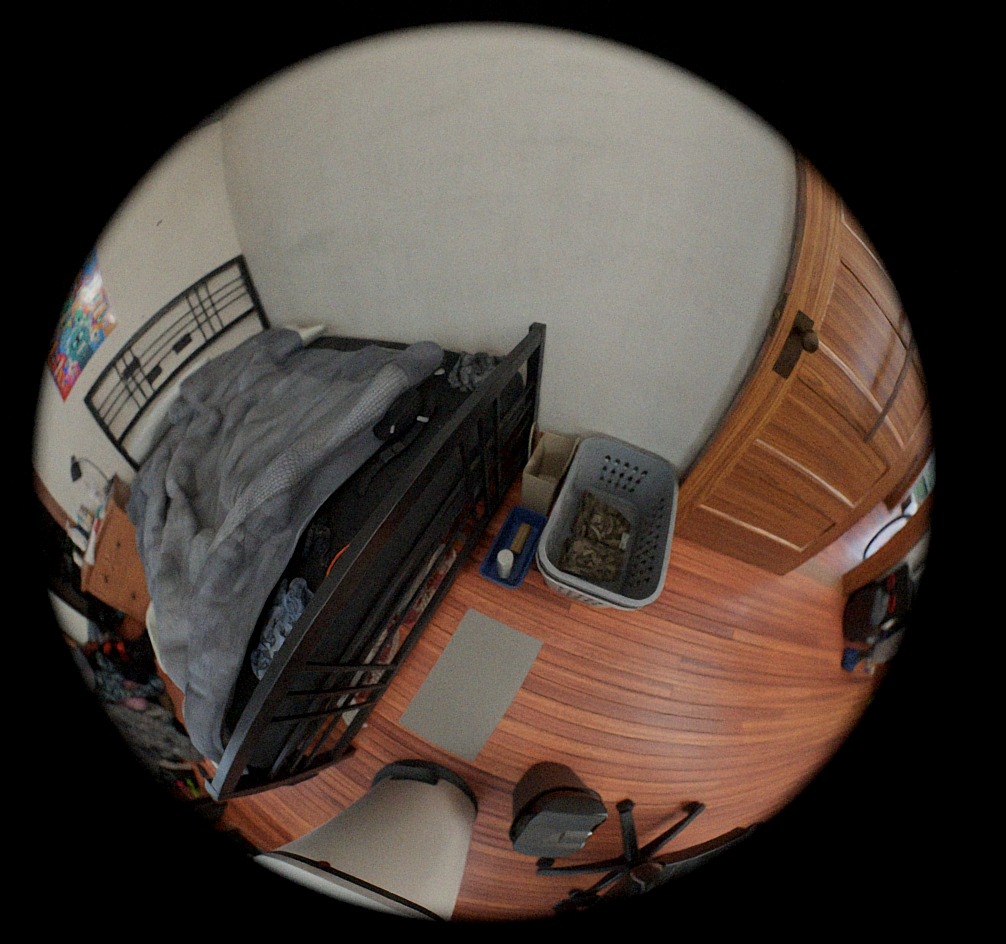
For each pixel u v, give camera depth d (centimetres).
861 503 28.4
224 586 36.2
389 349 95.4
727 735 41.3
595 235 47.7
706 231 31.3
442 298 83.4
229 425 68.1
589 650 77.1
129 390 59.0
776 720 32.8
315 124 26.1
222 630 30.8
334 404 70.6
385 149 40.2
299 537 48.2
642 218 38.1
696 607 79.3
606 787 43.0
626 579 83.4
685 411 70.5
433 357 75.6
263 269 102.6
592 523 97.2
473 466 66.9
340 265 86.3
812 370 28.4
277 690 23.4
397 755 56.0
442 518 60.5
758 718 39.3
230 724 23.3
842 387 22.8
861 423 20.9
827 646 39.6
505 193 47.1
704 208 26.9
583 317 67.5
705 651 67.9
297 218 69.1
